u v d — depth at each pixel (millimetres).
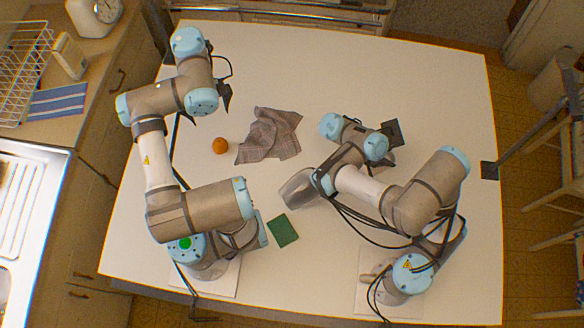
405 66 1229
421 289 730
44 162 1007
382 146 790
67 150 1018
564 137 1589
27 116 1074
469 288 932
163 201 574
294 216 1021
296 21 1437
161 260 967
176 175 663
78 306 1126
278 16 1424
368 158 796
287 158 1085
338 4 1292
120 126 1348
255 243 801
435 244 767
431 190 604
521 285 1682
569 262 1716
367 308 906
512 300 1653
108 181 1315
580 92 1404
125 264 960
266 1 1326
